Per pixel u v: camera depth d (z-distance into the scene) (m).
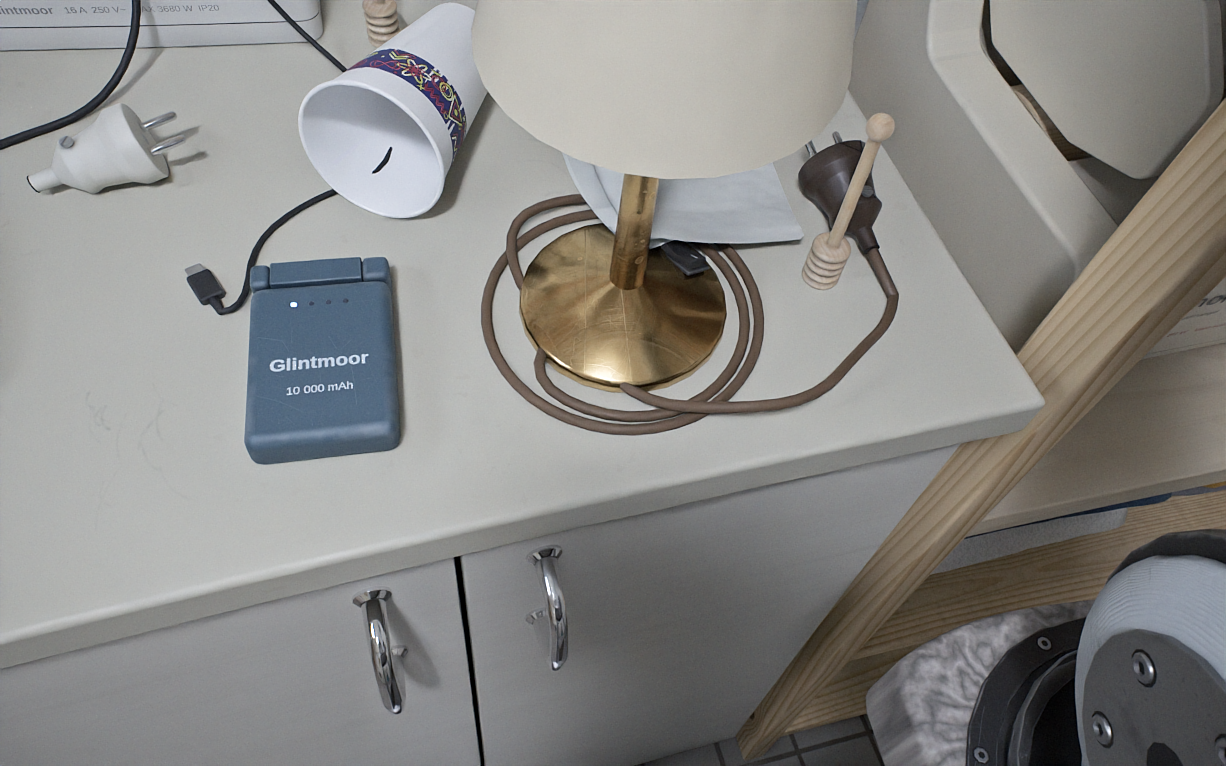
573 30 0.297
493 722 0.786
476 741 0.821
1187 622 0.251
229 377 0.457
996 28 0.683
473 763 0.882
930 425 0.468
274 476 0.429
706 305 0.485
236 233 0.508
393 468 0.435
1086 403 0.523
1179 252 0.427
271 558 0.408
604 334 0.465
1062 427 0.544
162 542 0.409
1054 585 0.966
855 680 1.198
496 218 0.527
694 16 0.284
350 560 0.413
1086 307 0.484
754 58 0.297
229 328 0.473
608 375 0.460
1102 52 0.598
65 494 0.419
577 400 0.454
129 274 0.488
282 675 0.564
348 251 0.506
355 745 0.725
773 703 1.070
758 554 0.624
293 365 0.437
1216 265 0.427
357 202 0.521
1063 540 0.963
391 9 0.582
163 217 0.511
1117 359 0.484
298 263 0.472
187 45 0.585
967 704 0.361
